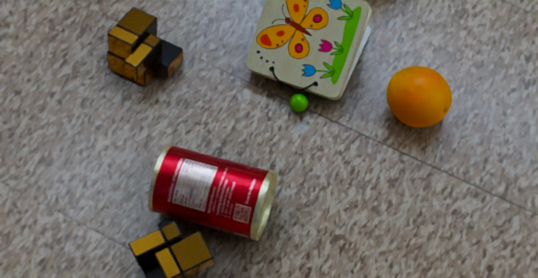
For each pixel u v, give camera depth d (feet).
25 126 3.410
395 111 3.273
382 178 3.291
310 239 3.203
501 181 3.276
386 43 3.519
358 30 3.291
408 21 3.556
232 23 3.572
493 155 3.317
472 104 3.403
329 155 3.332
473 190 3.264
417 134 3.359
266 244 3.200
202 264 3.017
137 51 3.332
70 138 3.385
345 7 3.293
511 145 3.332
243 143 3.360
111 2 3.624
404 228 3.212
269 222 3.233
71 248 3.211
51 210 3.271
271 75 3.379
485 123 3.370
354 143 3.350
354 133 3.366
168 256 3.017
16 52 3.541
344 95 3.431
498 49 3.496
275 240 3.205
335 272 3.153
